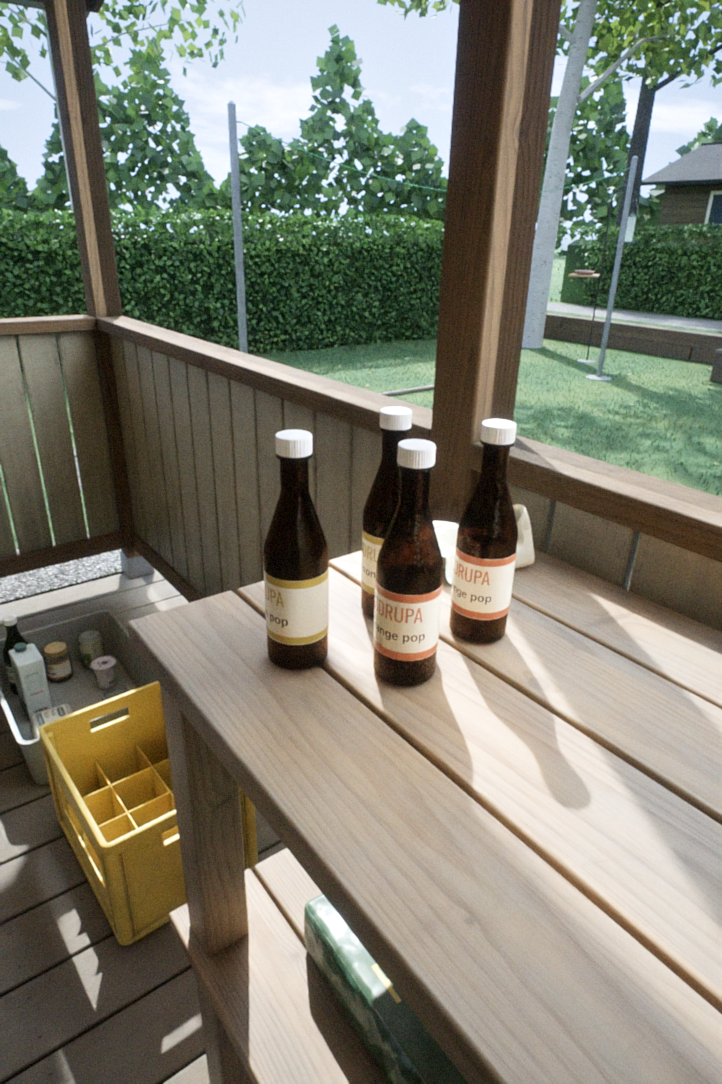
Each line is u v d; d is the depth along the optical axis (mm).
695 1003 374
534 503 954
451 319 952
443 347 977
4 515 2300
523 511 840
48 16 1930
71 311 6137
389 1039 707
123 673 2063
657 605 780
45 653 1979
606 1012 369
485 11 794
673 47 7096
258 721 581
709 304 8737
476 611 679
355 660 668
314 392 1277
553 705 610
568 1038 357
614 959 396
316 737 564
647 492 802
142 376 2101
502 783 522
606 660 675
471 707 605
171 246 6516
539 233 7722
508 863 455
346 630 717
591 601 785
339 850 462
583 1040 356
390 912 421
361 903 426
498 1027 361
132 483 2442
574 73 7026
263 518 1655
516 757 548
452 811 495
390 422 656
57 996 1201
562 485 865
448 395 992
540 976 386
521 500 972
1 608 2408
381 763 538
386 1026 715
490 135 828
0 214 5595
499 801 505
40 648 2027
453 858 458
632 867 455
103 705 1518
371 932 415
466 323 931
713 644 707
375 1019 725
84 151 2043
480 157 848
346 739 563
